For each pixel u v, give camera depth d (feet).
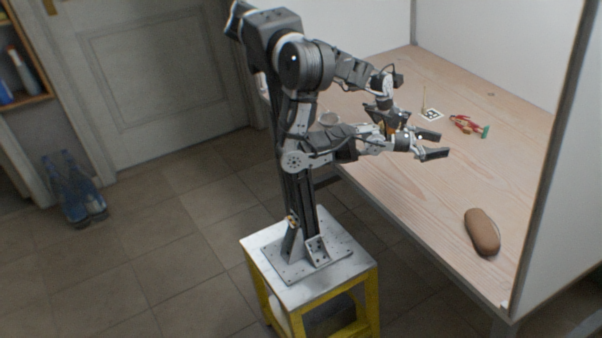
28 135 7.481
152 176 8.813
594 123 2.539
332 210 8.024
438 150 4.002
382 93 4.837
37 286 6.868
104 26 7.559
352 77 4.625
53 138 7.717
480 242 3.903
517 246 4.014
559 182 2.668
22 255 7.337
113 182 8.645
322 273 4.940
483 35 6.042
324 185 7.537
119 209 8.121
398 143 3.978
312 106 3.495
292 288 4.796
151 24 7.983
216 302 6.606
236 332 6.239
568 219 3.031
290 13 3.580
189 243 7.483
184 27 8.303
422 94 6.044
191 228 7.741
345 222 7.796
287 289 4.787
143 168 9.005
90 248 7.430
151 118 8.796
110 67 7.929
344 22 6.403
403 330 6.219
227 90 9.370
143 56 8.147
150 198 8.332
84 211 7.658
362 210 8.013
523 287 3.196
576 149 2.576
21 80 7.057
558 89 5.427
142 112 8.622
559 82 5.379
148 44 8.097
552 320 6.302
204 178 8.744
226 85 9.303
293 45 3.207
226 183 8.622
